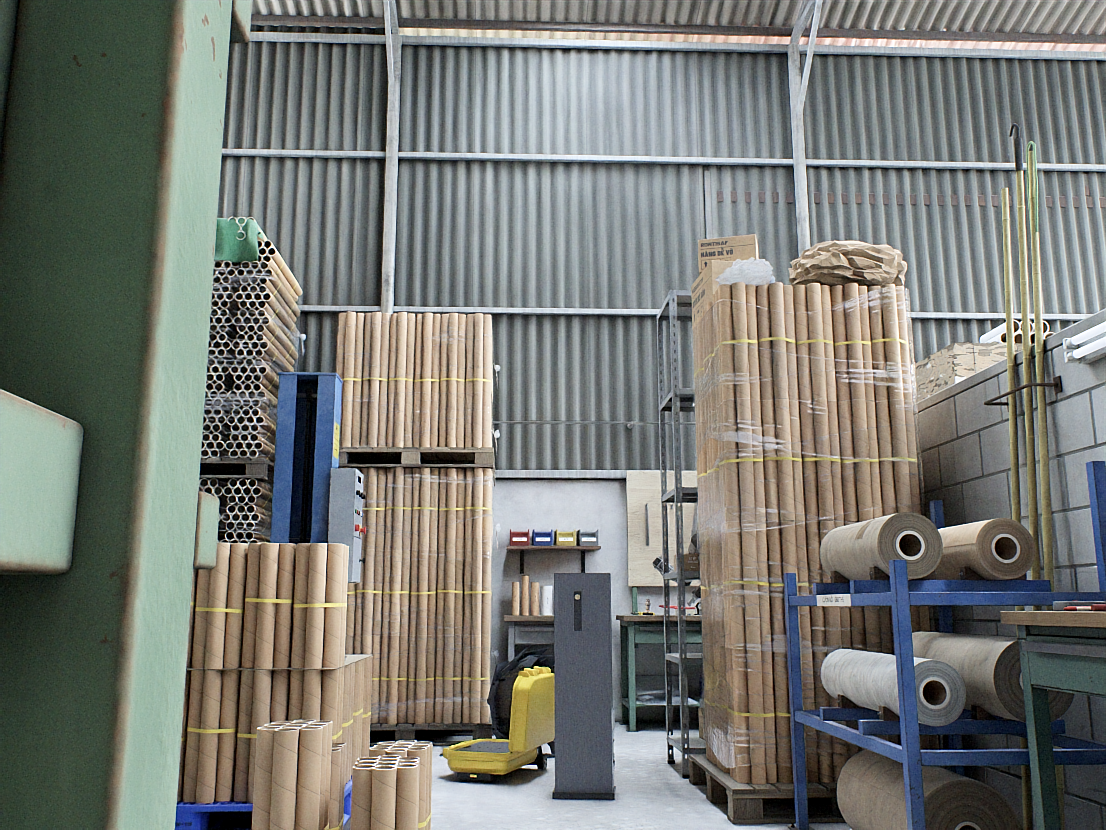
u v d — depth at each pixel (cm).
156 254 33.4
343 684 362.5
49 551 29.5
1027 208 832.9
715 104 841.2
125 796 30.5
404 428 654.7
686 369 792.8
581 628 454.7
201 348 37.7
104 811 29.9
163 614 33.8
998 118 850.6
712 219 818.0
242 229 685.9
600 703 446.8
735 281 486.6
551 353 791.3
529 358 787.2
